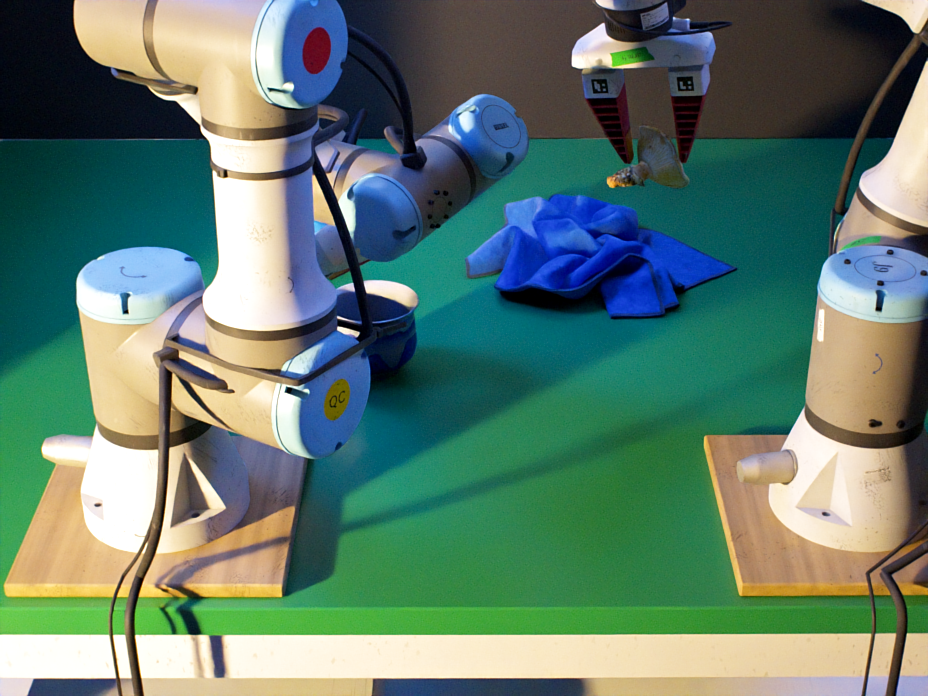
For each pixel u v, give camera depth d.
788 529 1.166
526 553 1.160
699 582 1.129
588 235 1.565
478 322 1.485
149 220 1.695
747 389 1.373
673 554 1.159
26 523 1.193
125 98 1.884
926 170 1.142
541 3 1.827
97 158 1.855
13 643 1.130
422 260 1.606
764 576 1.115
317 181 1.023
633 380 1.388
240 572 1.119
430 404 1.351
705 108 1.893
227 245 0.992
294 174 0.968
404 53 1.857
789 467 1.154
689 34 1.193
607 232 1.583
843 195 1.246
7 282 1.561
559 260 1.540
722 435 1.283
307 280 1.009
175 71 0.954
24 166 1.833
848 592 1.111
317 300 1.014
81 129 1.903
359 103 1.888
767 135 1.910
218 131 0.948
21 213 1.712
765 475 1.152
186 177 1.803
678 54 1.205
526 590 1.120
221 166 0.966
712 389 1.373
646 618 1.107
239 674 1.145
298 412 1.007
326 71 0.942
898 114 1.897
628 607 1.104
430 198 1.103
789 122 1.902
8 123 1.899
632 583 1.128
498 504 1.217
